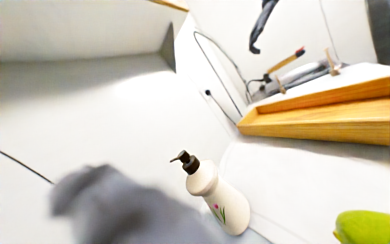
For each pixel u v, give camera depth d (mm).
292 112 323
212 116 616
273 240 149
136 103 363
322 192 159
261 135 328
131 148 317
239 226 164
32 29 213
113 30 291
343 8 500
